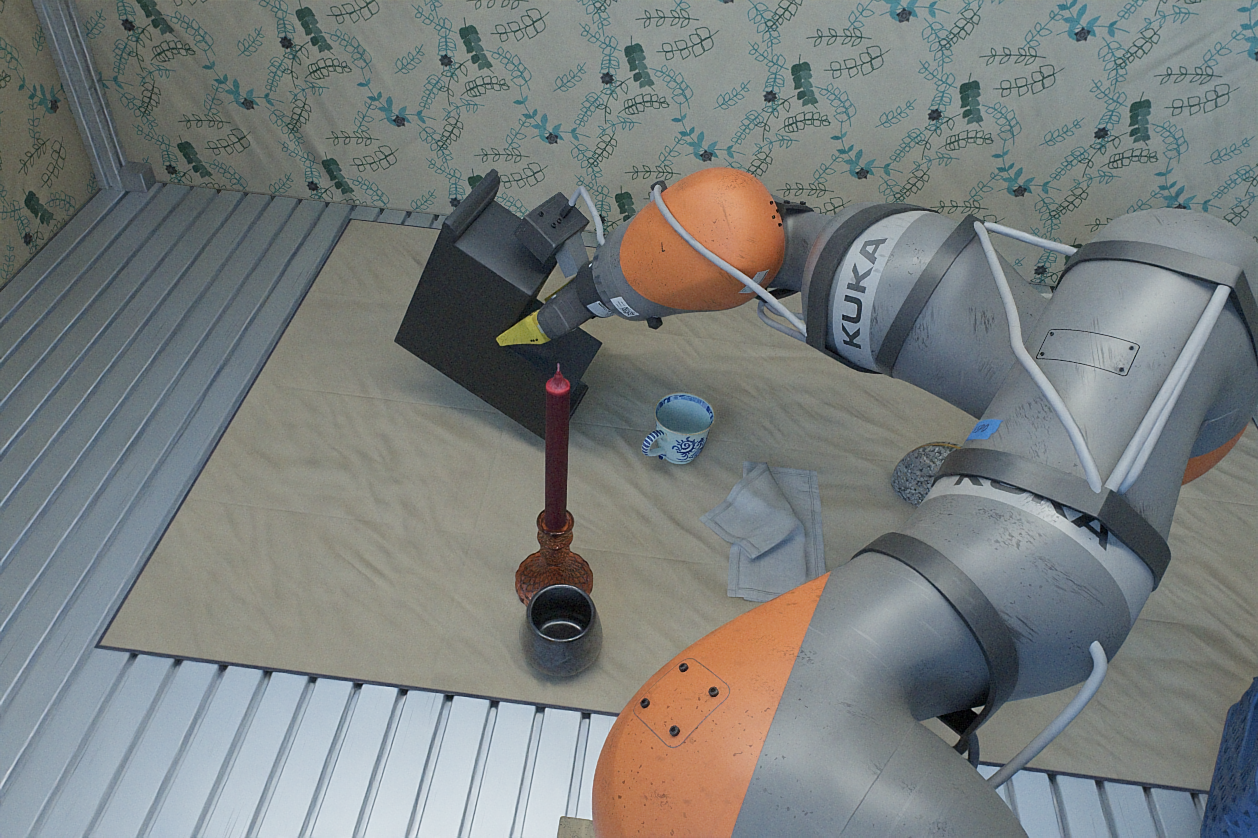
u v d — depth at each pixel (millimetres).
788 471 1203
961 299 708
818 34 1311
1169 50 1277
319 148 1516
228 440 1179
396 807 867
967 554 513
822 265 754
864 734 450
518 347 1083
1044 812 905
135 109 1503
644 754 470
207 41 1412
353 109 1463
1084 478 534
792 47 1327
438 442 1201
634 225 900
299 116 1481
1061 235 1483
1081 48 1287
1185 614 1084
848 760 437
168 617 993
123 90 1483
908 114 1376
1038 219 1468
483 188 1019
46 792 856
